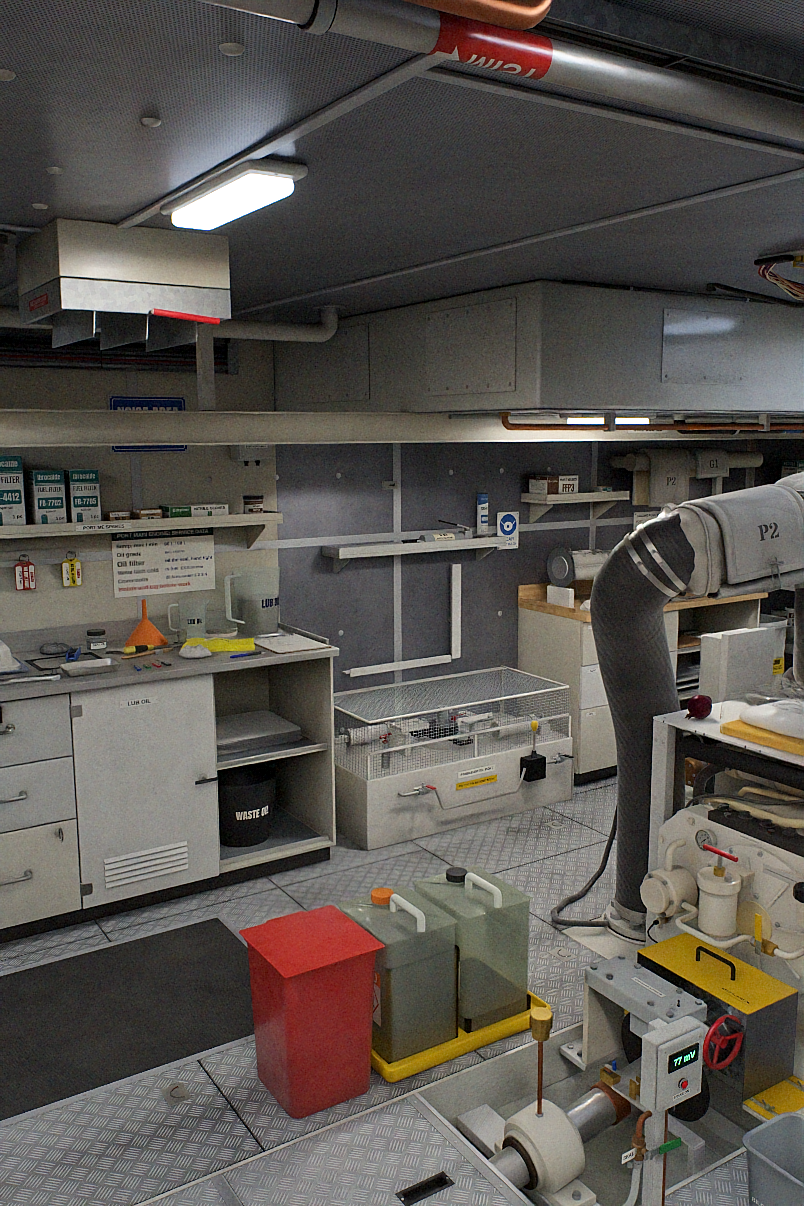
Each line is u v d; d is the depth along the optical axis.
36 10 1.025
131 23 1.059
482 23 0.864
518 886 3.857
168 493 4.084
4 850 3.334
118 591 4.023
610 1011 2.857
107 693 3.449
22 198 1.841
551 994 3.115
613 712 3.371
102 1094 2.652
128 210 1.943
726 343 3.245
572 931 3.508
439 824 4.365
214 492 4.188
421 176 1.695
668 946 2.905
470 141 1.493
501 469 4.962
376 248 2.354
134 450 3.982
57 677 3.395
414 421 3.481
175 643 3.909
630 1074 2.636
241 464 4.235
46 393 3.782
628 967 2.802
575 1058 2.864
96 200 1.859
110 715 3.465
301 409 4.077
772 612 6.010
